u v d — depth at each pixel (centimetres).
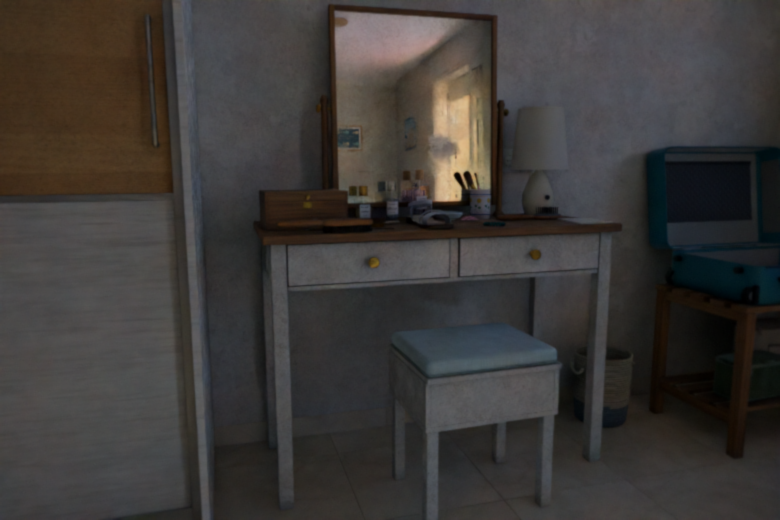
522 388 153.9
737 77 232.9
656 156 220.3
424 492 152.1
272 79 186.8
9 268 124.5
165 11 124.7
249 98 185.8
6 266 124.3
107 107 124.9
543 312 217.0
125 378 133.9
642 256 233.4
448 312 214.7
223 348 195.1
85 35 121.9
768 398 199.2
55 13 119.9
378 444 200.0
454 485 173.9
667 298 214.6
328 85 191.7
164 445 138.5
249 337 196.9
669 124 227.8
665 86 224.9
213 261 190.2
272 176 191.2
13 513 131.8
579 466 184.5
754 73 234.7
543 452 159.6
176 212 131.2
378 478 178.1
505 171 211.7
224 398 197.6
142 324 133.2
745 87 234.6
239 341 196.2
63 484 133.7
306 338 202.1
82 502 135.4
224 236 190.0
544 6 207.3
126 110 126.0
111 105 125.1
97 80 123.7
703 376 220.4
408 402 158.9
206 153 184.9
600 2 212.7
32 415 129.9
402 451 175.6
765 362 194.2
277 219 160.7
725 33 228.5
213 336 193.7
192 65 161.7
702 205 232.0
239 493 170.4
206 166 185.4
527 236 169.3
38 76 120.8
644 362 241.2
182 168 125.3
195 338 131.2
